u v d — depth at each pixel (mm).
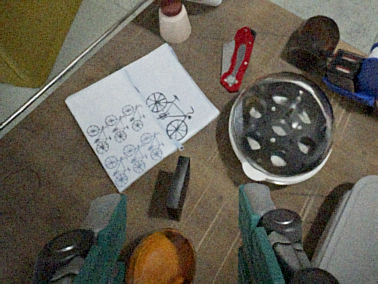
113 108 597
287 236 125
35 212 508
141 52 683
